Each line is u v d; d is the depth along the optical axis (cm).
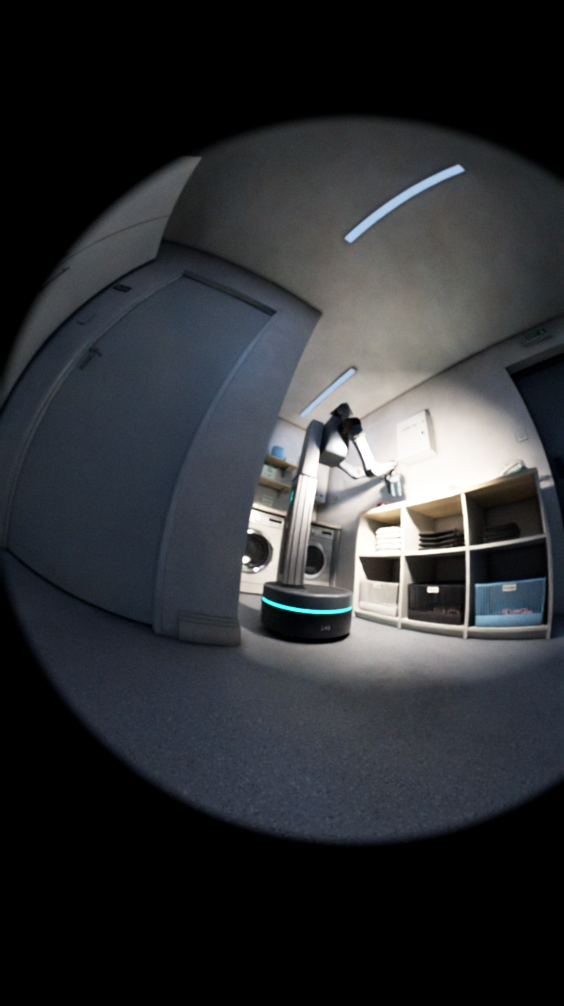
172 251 53.4
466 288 116.2
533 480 89.9
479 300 123.1
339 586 226.3
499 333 148.1
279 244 89.7
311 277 123.3
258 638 71.8
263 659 53.2
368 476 137.0
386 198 52.7
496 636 70.1
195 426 76.8
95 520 36.9
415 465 203.5
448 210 52.6
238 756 9.0
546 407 127.3
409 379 230.0
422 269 109.6
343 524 258.4
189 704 17.2
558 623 59.7
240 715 21.1
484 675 40.5
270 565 192.5
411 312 151.4
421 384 231.8
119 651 18.0
